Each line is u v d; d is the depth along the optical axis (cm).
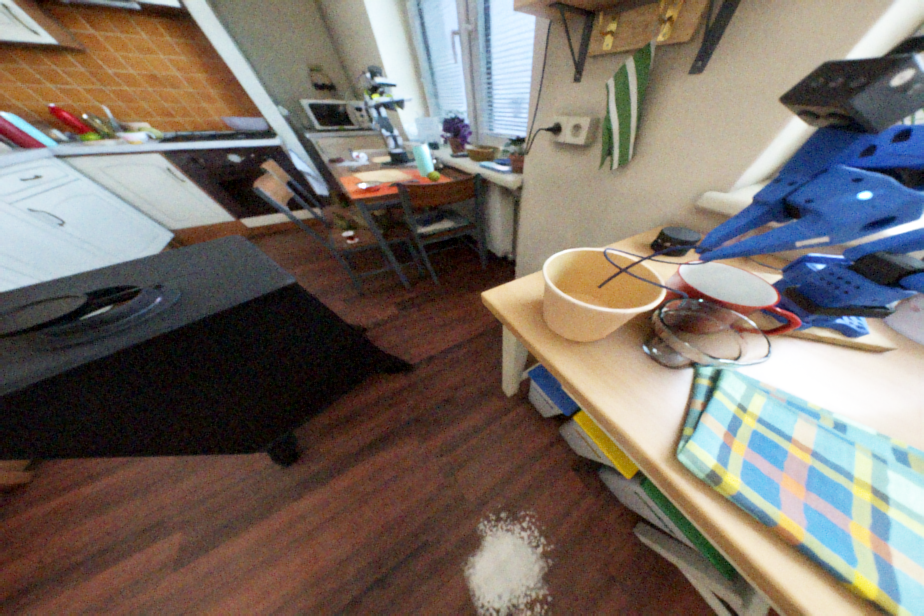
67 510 63.6
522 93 93.9
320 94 222.3
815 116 13.5
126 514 63.2
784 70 33.1
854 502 15.6
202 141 148.6
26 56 126.8
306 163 206.0
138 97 152.1
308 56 202.8
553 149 72.3
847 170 14.2
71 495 66.1
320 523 62.3
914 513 15.2
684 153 46.9
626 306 27.0
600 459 54.6
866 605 12.8
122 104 151.0
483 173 103.3
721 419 19.4
